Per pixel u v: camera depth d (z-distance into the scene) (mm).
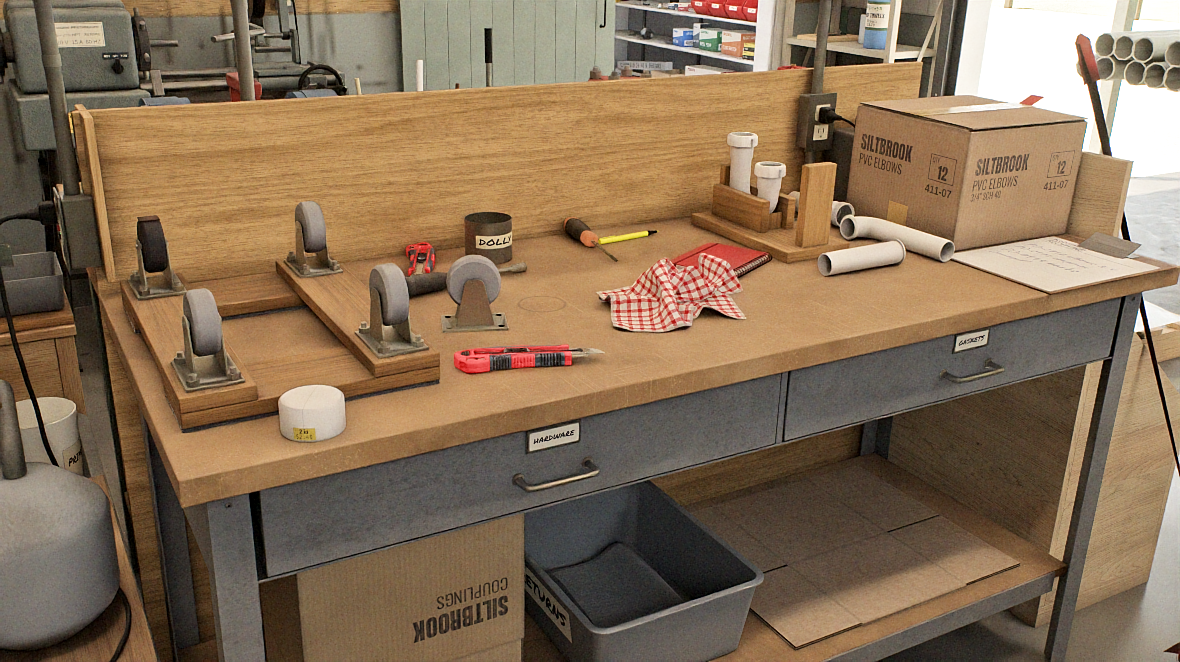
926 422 2469
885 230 1939
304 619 1462
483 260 1489
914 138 1941
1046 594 2273
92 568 1364
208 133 1618
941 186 1903
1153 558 2446
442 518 1317
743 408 1510
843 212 2075
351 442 1179
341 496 1238
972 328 1638
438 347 1442
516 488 1358
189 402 1178
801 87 2147
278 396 1229
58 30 3210
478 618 1611
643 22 6766
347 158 1735
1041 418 2189
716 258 1671
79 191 1559
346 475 1232
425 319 1541
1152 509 2375
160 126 1582
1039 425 2196
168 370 1242
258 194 1683
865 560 2107
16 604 1309
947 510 2310
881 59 5080
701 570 1942
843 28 5103
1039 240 1982
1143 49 4781
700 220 2030
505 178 1886
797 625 1907
